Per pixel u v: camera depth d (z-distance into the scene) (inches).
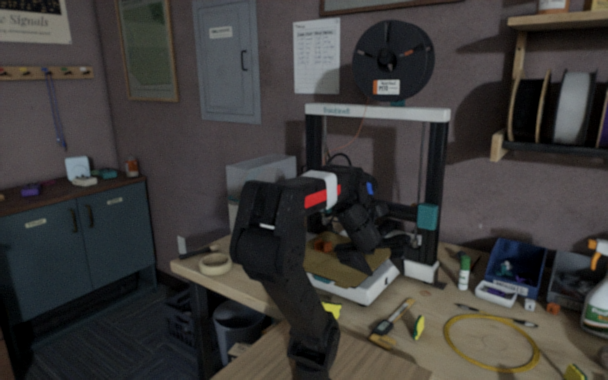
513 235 49.10
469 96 48.27
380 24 37.46
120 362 76.39
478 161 49.48
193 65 77.03
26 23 82.36
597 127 41.46
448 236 54.22
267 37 64.60
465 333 35.45
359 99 57.32
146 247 95.12
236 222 20.20
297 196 18.94
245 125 72.47
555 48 41.97
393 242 29.93
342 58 57.36
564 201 44.91
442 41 48.60
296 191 19.06
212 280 45.30
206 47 73.42
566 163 43.90
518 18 36.29
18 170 85.51
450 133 50.71
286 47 62.82
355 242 30.12
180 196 90.34
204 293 51.92
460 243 53.44
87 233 82.87
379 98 39.35
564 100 35.54
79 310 86.56
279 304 23.07
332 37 57.47
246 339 69.63
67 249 80.06
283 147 68.25
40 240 75.67
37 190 78.53
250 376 28.87
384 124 55.91
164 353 78.60
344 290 39.93
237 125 73.72
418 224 41.00
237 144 74.95
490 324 36.64
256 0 64.12
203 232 88.33
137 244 92.99
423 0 48.18
